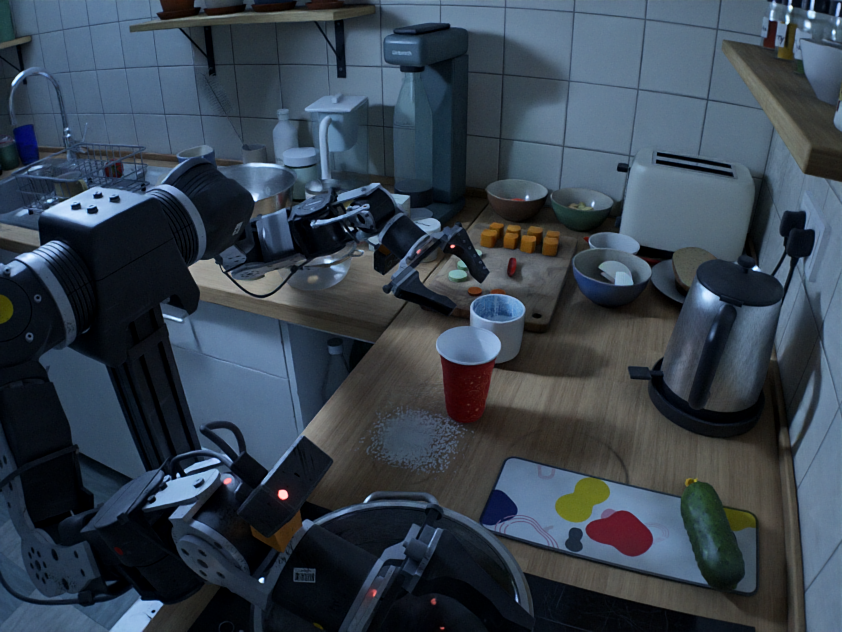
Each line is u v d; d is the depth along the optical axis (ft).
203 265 3.806
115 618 4.585
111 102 5.805
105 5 5.201
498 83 4.250
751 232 4.032
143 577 1.308
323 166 4.145
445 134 4.148
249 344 3.786
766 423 2.446
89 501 1.573
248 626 1.697
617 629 1.667
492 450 2.385
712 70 3.603
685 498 1.987
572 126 4.199
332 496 2.186
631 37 3.715
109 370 2.184
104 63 5.577
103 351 1.843
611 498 2.134
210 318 3.816
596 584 1.830
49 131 6.432
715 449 2.332
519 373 2.813
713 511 1.857
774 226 3.319
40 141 6.591
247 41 4.848
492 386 2.734
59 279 1.675
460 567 1.197
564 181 4.435
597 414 2.553
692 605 1.725
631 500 2.119
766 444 2.334
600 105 4.041
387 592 1.139
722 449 2.329
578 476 2.236
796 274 2.675
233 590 1.098
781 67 2.036
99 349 1.839
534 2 3.847
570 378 2.773
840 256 2.054
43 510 1.470
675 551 1.906
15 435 1.417
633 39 3.717
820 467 1.838
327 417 2.565
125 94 5.674
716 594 1.749
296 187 4.631
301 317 3.380
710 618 1.661
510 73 4.177
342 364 4.385
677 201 3.581
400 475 2.277
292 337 3.638
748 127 3.686
